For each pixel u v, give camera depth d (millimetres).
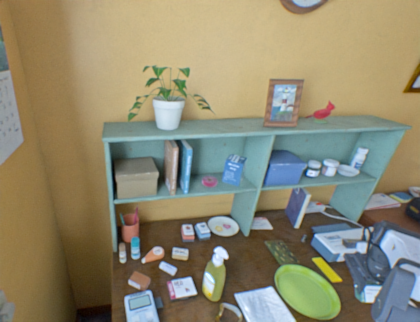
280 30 897
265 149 912
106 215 1148
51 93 854
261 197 1279
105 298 1430
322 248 999
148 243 1048
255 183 994
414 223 1157
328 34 937
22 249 719
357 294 763
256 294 837
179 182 986
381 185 1411
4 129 631
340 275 923
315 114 963
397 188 1450
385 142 1045
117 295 826
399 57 1040
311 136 1105
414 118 1217
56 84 843
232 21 852
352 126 934
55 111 884
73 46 799
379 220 1171
